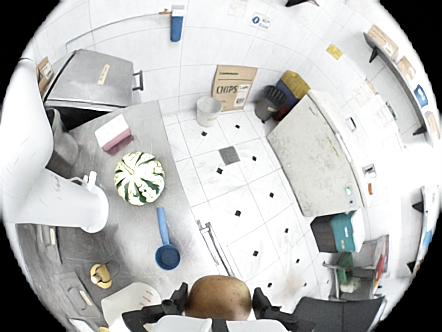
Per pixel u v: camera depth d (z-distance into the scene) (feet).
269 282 3.258
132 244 0.788
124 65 1.717
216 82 4.018
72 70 0.829
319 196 3.629
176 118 4.706
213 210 3.835
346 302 1.286
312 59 3.768
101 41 1.307
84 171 0.849
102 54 1.351
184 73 3.356
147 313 0.184
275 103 4.699
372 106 2.332
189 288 0.762
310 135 3.475
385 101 1.747
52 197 0.288
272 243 3.844
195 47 2.686
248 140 5.155
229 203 4.037
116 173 0.741
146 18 1.444
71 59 0.790
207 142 4.648
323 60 3.361
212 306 0.291
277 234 4.006
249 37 2.803
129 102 1.541
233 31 2.516
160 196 0.997
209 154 4.493
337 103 3.664
